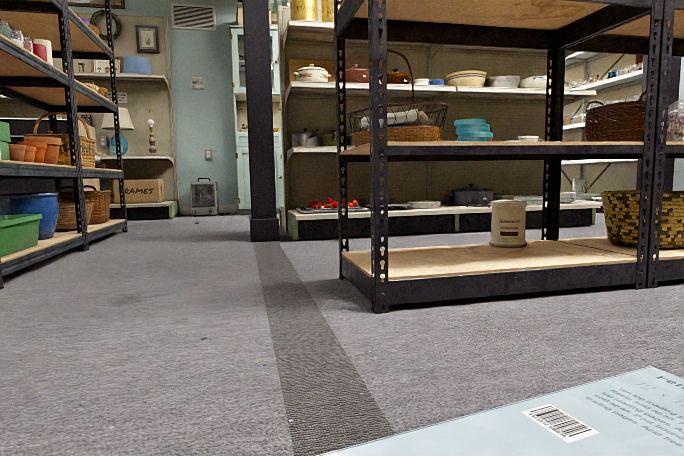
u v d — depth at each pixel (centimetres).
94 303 135.7
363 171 311.5
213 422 67.4
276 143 465.8
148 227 361.8
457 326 108.3
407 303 121.8
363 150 135.2
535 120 338.5
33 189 328.3
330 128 302.8
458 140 145.0
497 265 132.5
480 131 140.3
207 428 65.8
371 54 113.0
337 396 74.7
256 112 256.3
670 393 27.0
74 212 250.8
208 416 69.2
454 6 144.9
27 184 326.8
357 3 124.2
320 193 306.1
